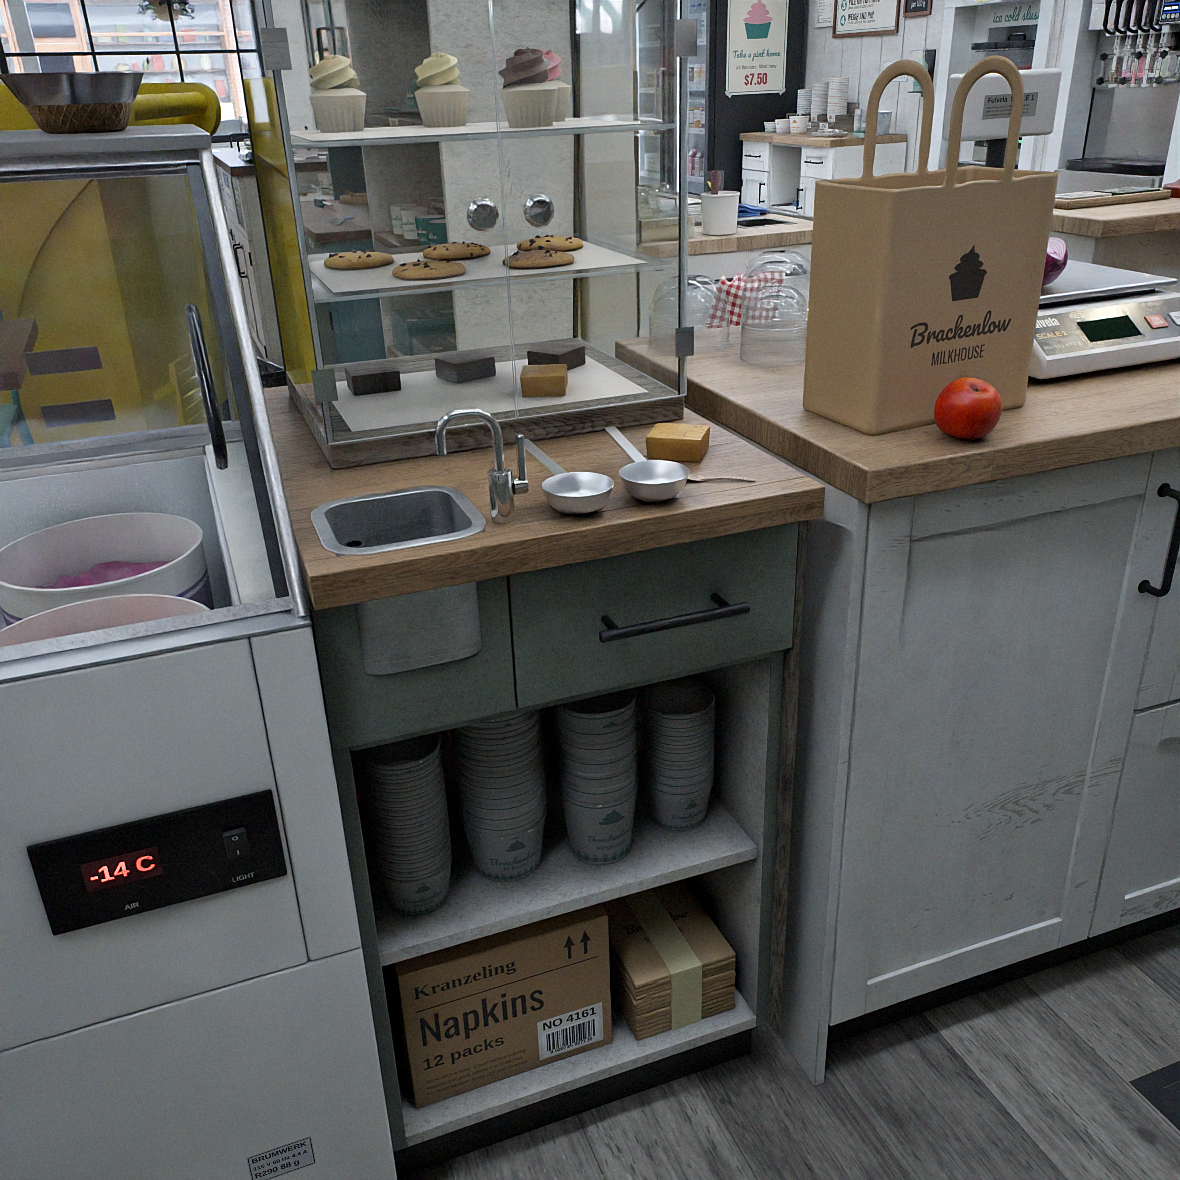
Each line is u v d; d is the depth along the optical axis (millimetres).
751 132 7161
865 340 1222
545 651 1145
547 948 1383
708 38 6838
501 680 1140
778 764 1354
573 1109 1527
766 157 6854
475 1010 1380
